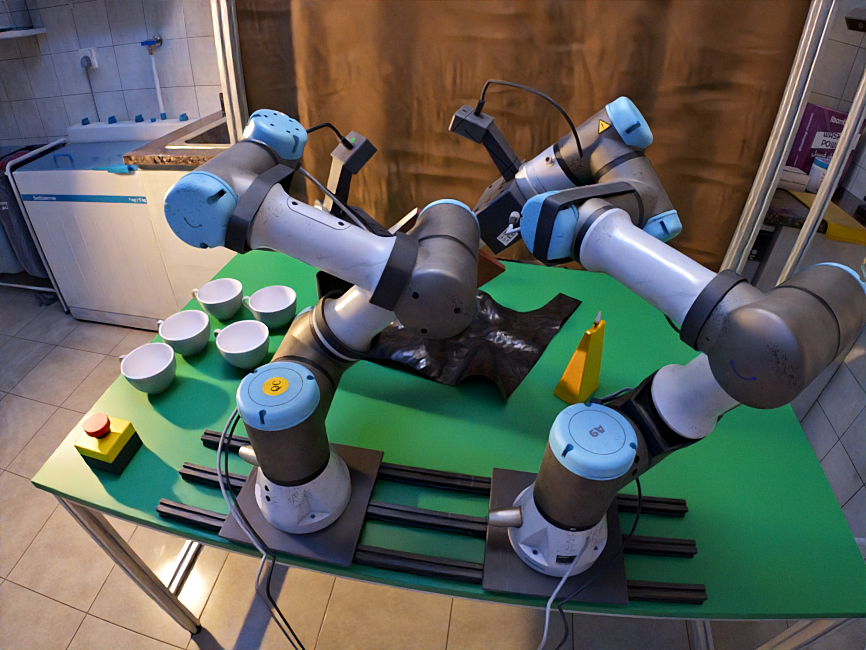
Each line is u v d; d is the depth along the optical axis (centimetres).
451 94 99.3
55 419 154.8
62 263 180.2
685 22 82.2
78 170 152.0
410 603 116.7
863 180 138.1
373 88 99.4
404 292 39.7
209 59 167.5
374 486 65.8
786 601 52.0
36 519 121.8
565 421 47.0
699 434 46.9
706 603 52.7
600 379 86.3
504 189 54.4
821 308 28.9
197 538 57.7
